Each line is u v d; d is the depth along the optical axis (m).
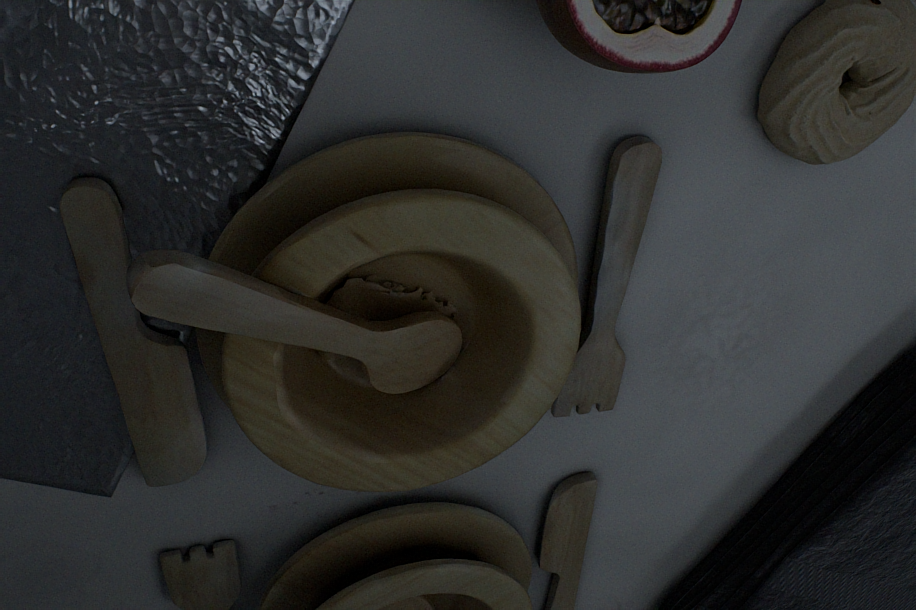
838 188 0.260
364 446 0.226
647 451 0.320
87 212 0.185
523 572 0.326
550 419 0.290
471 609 0.318
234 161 0.195
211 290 0.159
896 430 0.325
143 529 0.265
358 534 0.280
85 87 0.175
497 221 0.187
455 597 0.323
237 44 0.178
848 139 0.231
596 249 0.244
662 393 0.300
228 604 0.291
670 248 0.255
